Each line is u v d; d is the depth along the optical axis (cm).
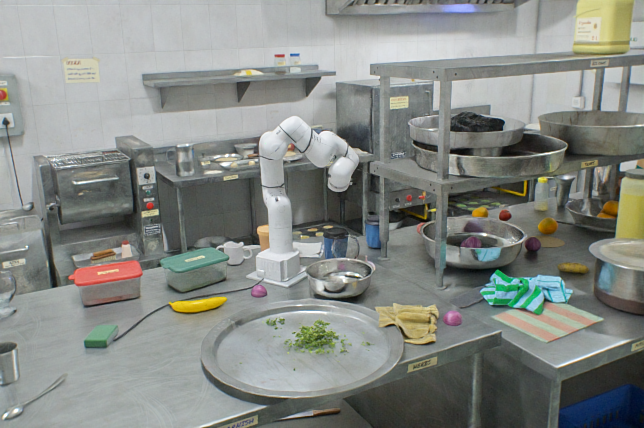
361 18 496.8
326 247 227.6
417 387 227.3
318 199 517.1
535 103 602.4
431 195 491.2
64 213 372.1
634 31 488.1
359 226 508.3
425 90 471.1
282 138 205.4
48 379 158.8
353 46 499.2
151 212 386.3
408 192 479.6
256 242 489.4
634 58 231.8
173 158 446.8
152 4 419.5
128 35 416.9
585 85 551.1
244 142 469.8
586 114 273.1
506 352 181.6
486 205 540.8
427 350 167.6
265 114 476.8
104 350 172.4
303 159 437.2
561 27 563.7
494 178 212.5
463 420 206.5
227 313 192.7
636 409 243.2
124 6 411.6
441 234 210.5
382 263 241.1
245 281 216.9
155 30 424.3
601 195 323.2
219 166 421.8
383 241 242.2
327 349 169.1
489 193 585.1
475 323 182.1
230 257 230.0
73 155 395.6
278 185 221.9
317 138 208.5
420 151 222.1
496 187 570.7
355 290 196.9
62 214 371.4
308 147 207.8
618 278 194.0
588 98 550.5
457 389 206.7
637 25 485.2
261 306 191.2
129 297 204.3
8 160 400.3
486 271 230.7
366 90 455.6
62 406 147.1
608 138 233.1
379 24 505.8
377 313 183.7
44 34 393.3
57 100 405.6
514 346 178.3
